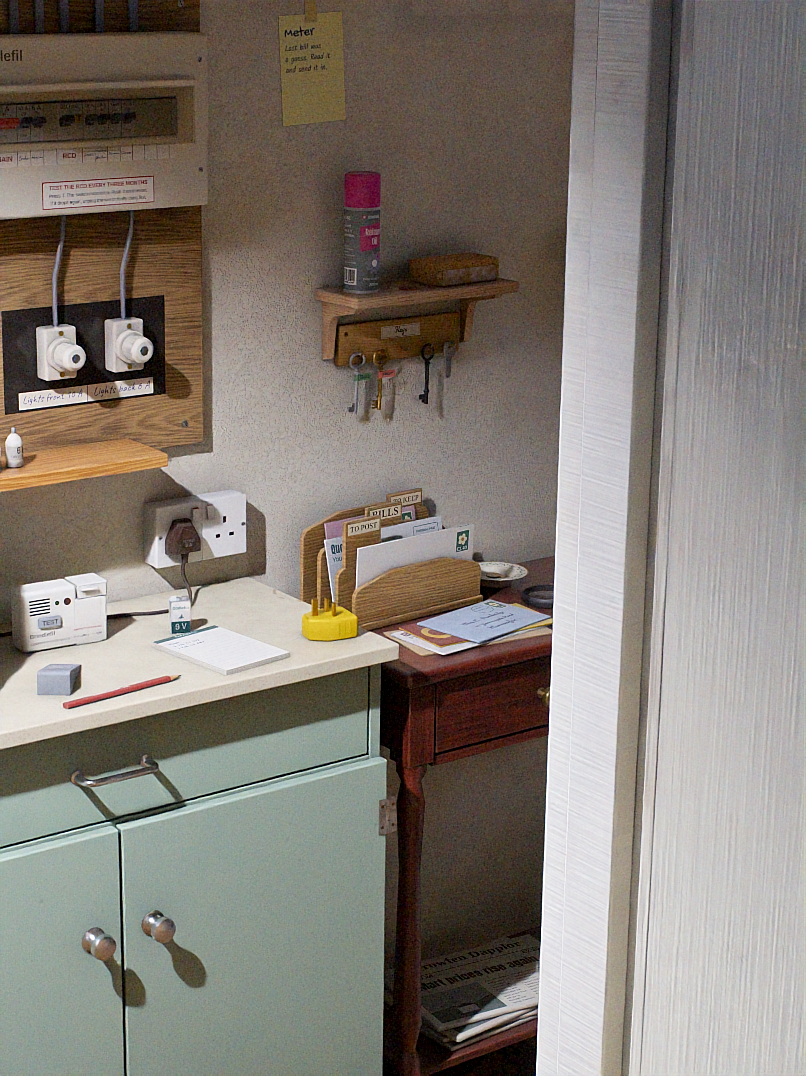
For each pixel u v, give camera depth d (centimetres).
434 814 341.1
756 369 73.8
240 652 273.8
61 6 268.3
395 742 293.3
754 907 77.9
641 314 83.0
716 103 73.4
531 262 327.3
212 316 295.1
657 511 85.5
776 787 76.1
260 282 298.6
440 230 315.4
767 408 73.7
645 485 85.3
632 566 85.8
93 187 270.2
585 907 91.0
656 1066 83.7
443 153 312.6
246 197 294.1
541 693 302.7
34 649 274.1
